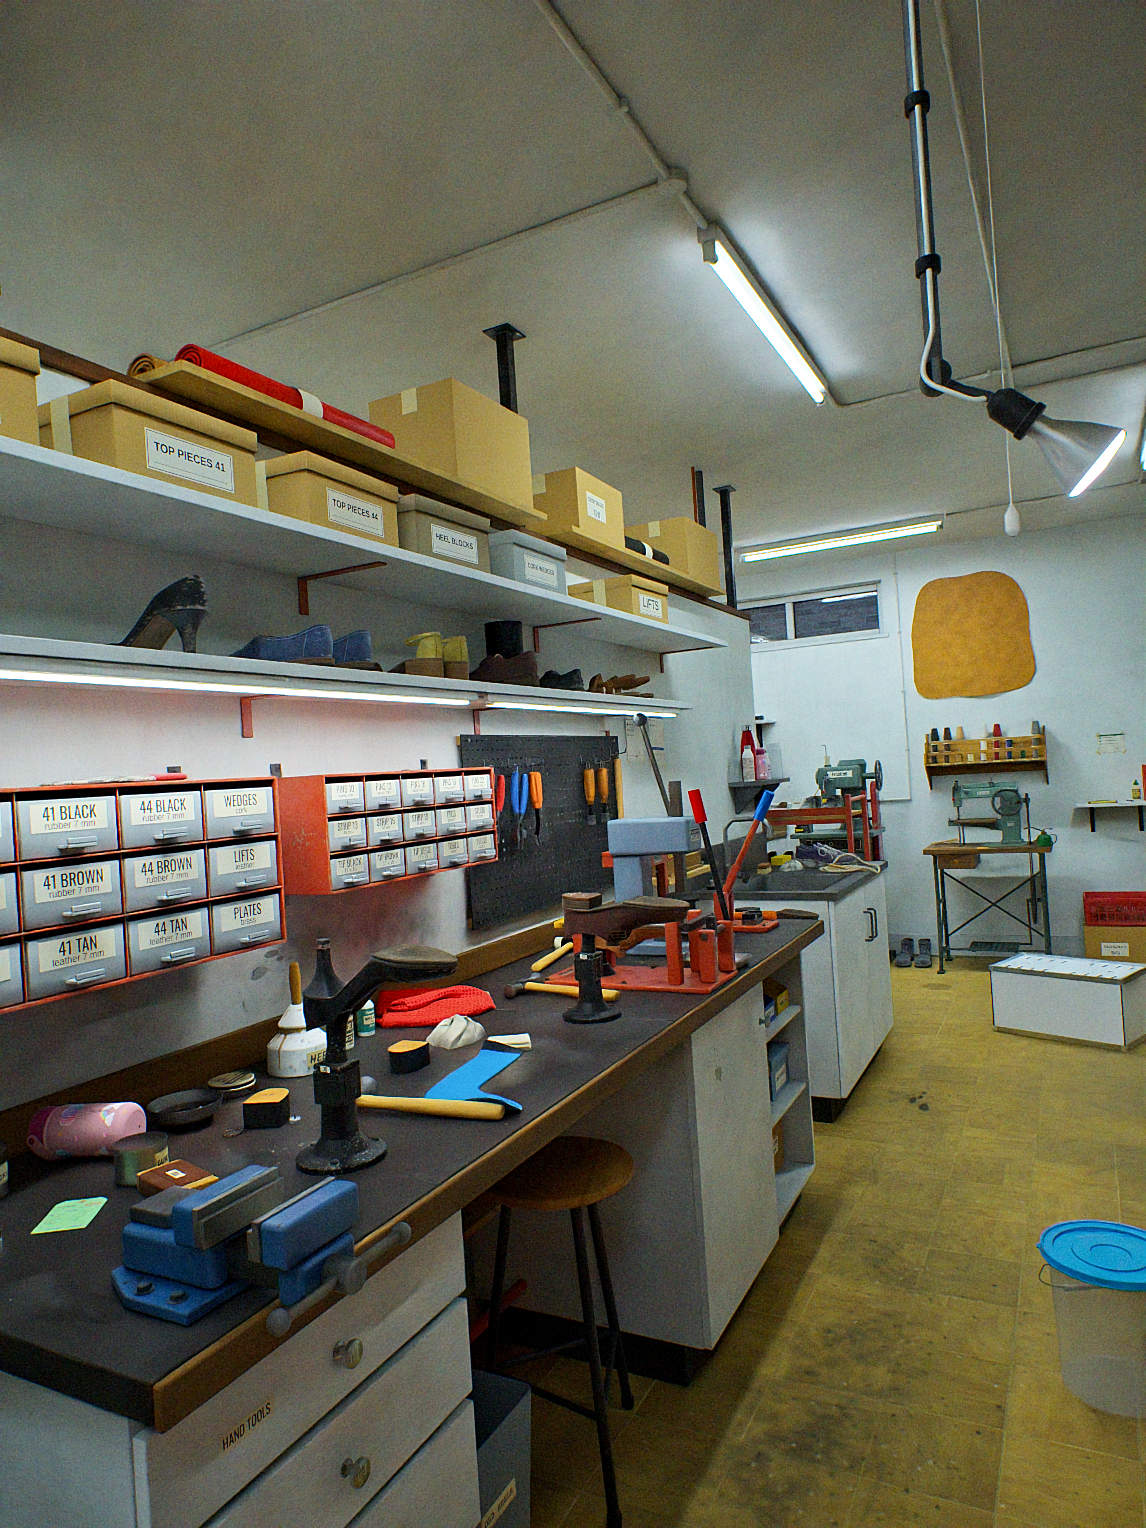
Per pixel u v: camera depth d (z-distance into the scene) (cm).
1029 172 232.8
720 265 251.4
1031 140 220.5
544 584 250.3
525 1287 235.3
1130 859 603.2
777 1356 227.7
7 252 238.4
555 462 426.1
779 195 235.6
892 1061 439.6
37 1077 148.6
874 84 198.7
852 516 557.0
